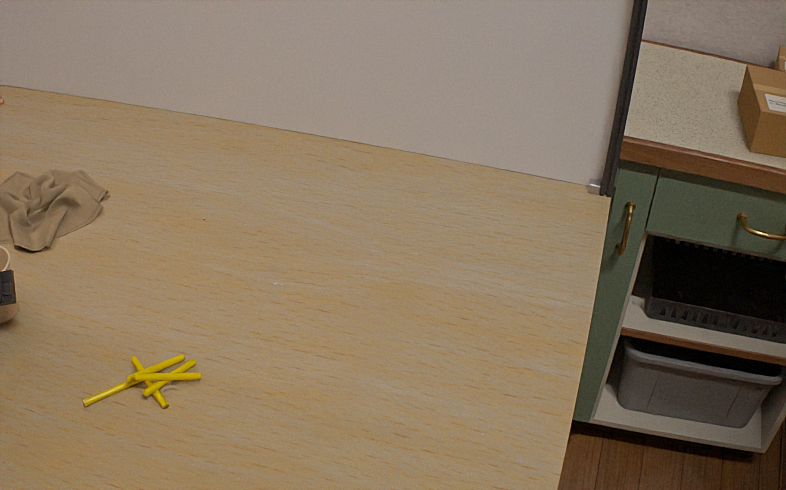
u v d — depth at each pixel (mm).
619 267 1675
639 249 1658
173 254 1287
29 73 1634
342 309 1205
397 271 1264
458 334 1171
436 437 1041
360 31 1366
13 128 1552
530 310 1206
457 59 1347
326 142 1508
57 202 1342
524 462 1012
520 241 1316
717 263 1958
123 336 1158
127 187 1410
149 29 1481
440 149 1466
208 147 1497
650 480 2000
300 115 1507
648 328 1807
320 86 1456
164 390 1089
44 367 1109
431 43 1343
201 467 1000
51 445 1012
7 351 1128
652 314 1818
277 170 1446
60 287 1228
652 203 1559
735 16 1677
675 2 1704
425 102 1416
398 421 1060
